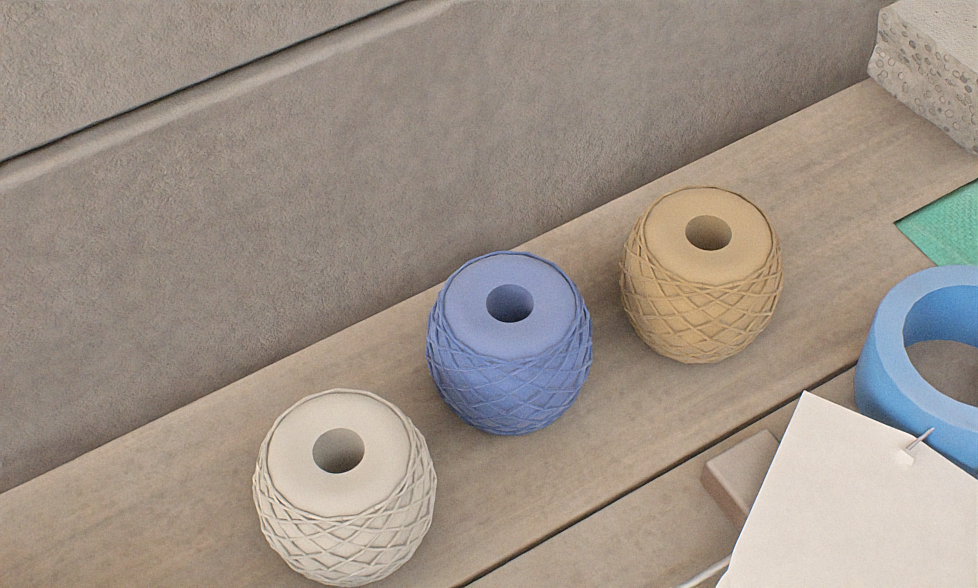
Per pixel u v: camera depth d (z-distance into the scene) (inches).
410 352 28.04
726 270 25.64
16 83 24.35
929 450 25.14
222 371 33.63
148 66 25.71
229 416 27.10
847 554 23.96
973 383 27.45
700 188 27.01
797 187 30.81
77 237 27.71
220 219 29.67
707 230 26.98
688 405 27.16
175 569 25.02
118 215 27.90
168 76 26.15
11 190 25.90
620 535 25.39
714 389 27.39
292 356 28.00
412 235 33.95
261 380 27.63
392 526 23.08
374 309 35.33
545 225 36.95
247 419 27.05
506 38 30.61
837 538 24.11
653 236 26.22
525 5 30.17
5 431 30.76
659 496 25.90
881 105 32.43
